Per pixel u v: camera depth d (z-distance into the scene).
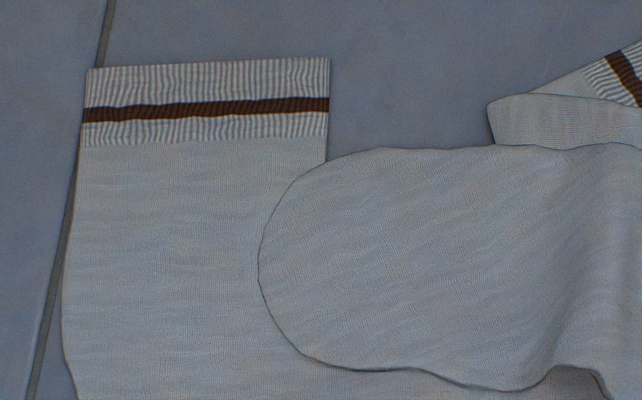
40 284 0.637
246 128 0.651
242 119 0.653
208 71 0.662
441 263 0.621
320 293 0.619
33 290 0.637
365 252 0.624
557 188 0.618
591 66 0.647
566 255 0.600
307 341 0.613
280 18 0.671
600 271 0.583
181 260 0.632
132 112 0.659
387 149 0.642
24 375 0.624
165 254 0.633
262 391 0.609
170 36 0.673
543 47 0.654
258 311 0.621
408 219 0.629
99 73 0.667
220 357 0.616
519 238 0.617
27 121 0.665
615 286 0.581
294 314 0.617
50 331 0.630
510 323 0.607
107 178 0.649
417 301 0.613
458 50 0.658
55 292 0.637
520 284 0.612
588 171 0.612
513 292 0.612
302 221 0.631
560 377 0.597
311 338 0.613
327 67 0.659
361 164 0.640
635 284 0.597
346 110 0.652
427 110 0.649
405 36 0.662
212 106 0.656
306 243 0.627
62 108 0.666
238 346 0.617
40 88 0.670
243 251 0.631
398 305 0.613
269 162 0.644
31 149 0.660
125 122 0.658
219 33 0.671
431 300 0.612
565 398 0.594
